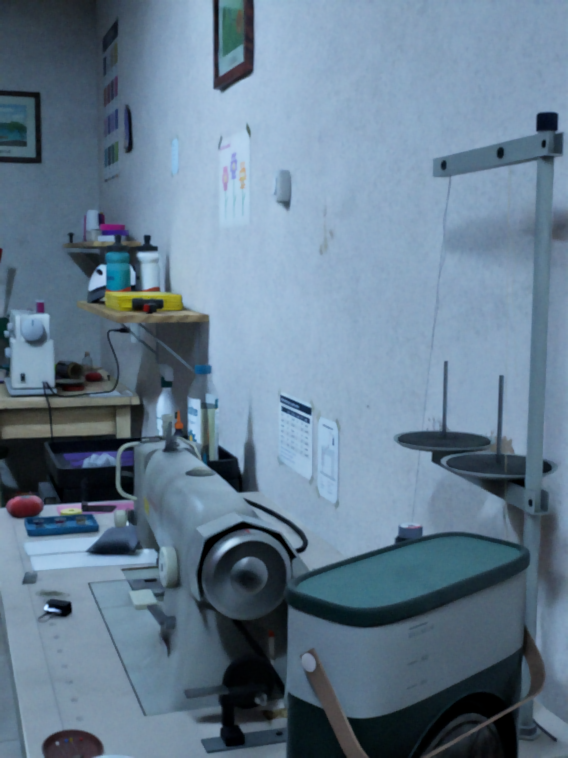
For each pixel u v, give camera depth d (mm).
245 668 1103
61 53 4519
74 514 1928
